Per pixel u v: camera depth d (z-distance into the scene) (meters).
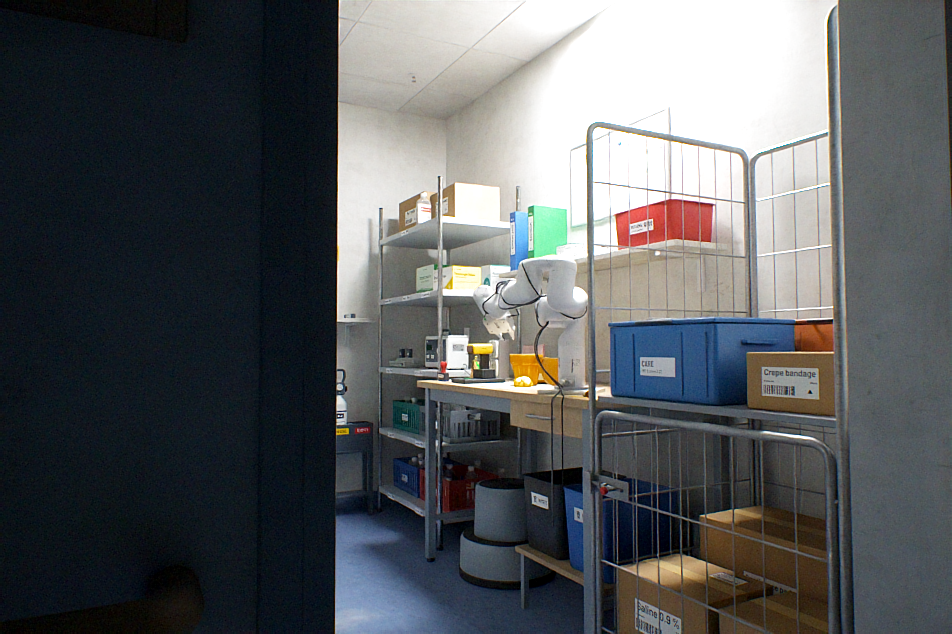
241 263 0.574
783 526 1.948
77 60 0.523
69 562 0.507
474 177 4.261
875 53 1.185
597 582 1.929
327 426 0.588
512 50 3.558
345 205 4.291
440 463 3.394
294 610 0.568
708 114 2.562
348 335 4.245
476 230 3.711
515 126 3.825
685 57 2.673
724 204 2.486
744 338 1.665
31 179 0.506
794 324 1.802
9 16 0.503
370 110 4.397
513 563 2.834
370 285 4.348
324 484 0.585
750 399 1.540
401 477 4.076
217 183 0.568
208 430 0.556
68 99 0.519
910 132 1.130
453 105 4.367
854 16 1.221
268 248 0.571
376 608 2.629
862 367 1.196
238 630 0.561
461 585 2.879
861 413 1.196
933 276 1.094
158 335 0.542
